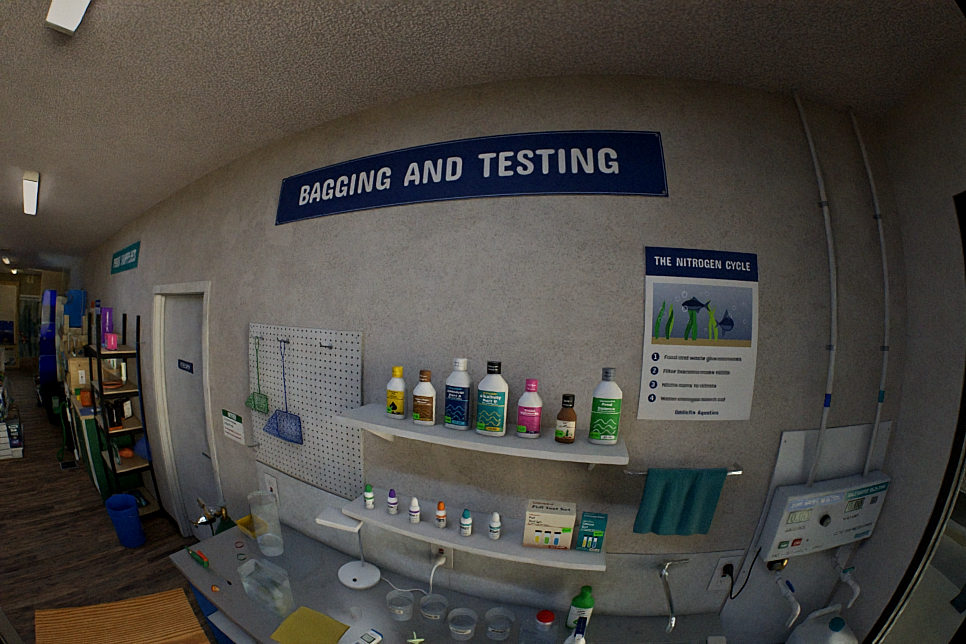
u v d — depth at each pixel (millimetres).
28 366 3690
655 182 866
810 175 691
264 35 674
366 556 1141
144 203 1831
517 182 994
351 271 1176
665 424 851
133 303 2000
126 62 515
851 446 607
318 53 819
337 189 1207
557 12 670
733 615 685
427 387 931
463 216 1051
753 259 774
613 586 853
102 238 2543
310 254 1244
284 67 854
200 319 1647
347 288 1179
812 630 411
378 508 976
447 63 934
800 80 594
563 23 710
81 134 730
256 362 1317
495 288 1014
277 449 1275
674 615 572
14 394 2169
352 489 1144
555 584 913
